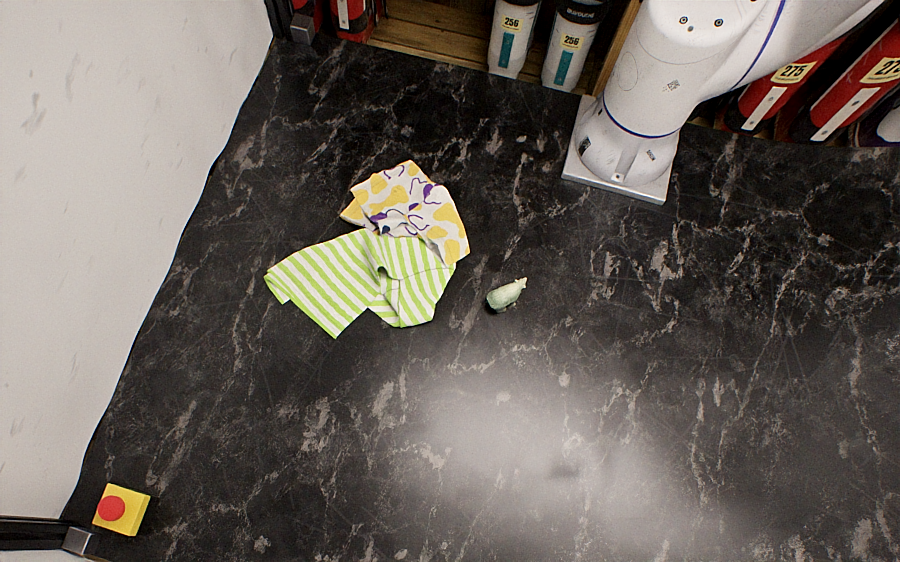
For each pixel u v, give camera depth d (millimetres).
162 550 870
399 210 996
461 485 894
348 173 1030
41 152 653
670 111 846
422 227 978
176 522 880
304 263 959
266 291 974
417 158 1038
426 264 978
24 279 679
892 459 906
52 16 652
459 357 946
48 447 812
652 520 882
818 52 1196
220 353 947
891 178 1026
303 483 895
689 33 737
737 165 1039
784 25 791
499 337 954
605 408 925
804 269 987
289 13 1069
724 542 874
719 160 1041
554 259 989
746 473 900
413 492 892
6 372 692
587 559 868
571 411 924
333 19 1414
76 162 702
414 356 946
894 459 906
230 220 1007
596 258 990
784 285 980
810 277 984
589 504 888
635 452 908
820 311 968
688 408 926
